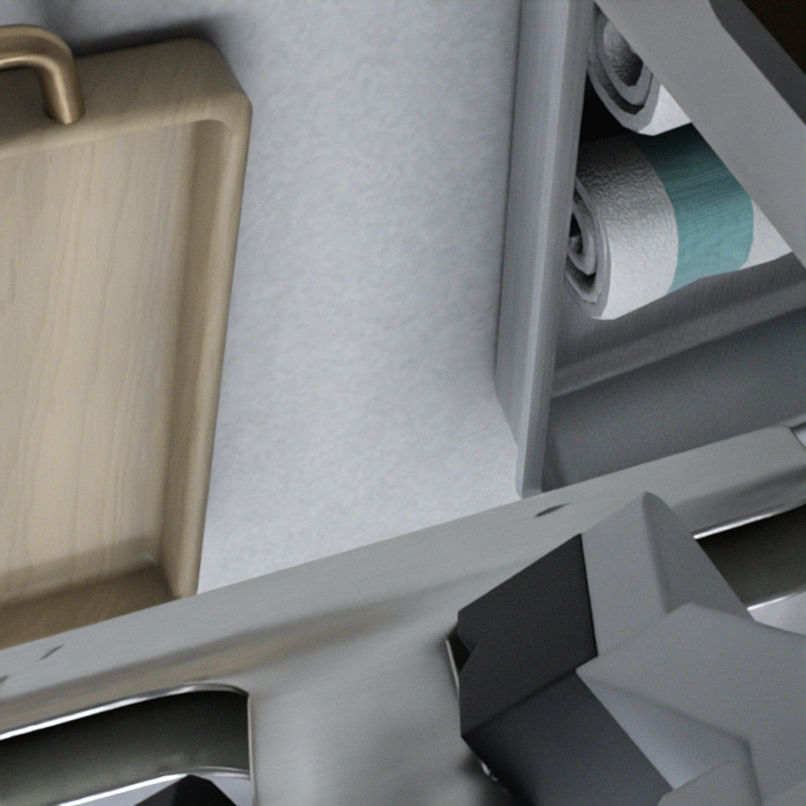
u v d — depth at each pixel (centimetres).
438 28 45.0
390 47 44.8
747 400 58.0
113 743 15.3
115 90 40.0
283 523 57.8
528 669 11.3
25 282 44.3
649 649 10.6
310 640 14.8
